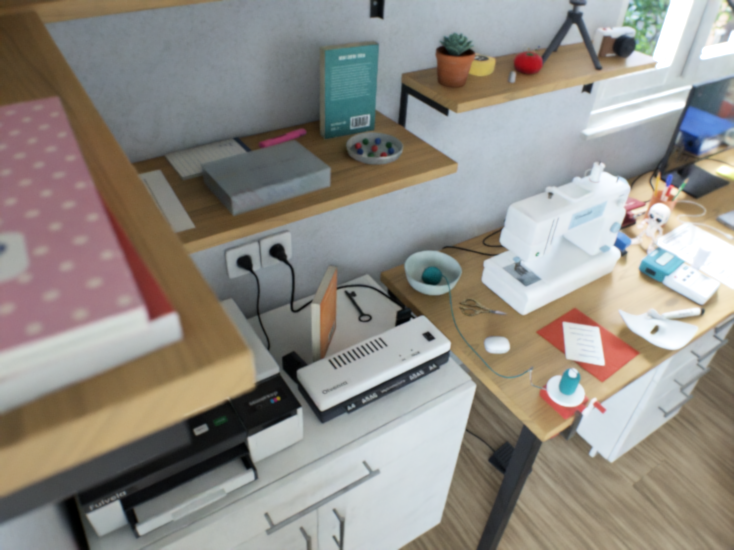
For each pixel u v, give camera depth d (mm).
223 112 1097
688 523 1795
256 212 935
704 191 1987
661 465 1966
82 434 188
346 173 1049
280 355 1336
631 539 1750
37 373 184
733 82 1810
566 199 1382
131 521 963
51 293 195
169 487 1007
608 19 1570
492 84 1251
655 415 1881
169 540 983
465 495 1854
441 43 1182
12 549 569
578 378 1176
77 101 384
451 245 1754
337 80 1089
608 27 1589
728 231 1811
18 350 175
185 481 1018
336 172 1050
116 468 210
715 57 2139
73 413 186
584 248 1542
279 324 1416
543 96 1601
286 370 1284
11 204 237
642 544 1738
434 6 1227
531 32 1433
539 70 1306
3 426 180
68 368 191
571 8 1464
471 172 1612
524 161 1722
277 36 1070
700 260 1579
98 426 190
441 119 1431
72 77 418
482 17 1318
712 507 1842
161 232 268
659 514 1819
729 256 1698
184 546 1005
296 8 1059
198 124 1082
